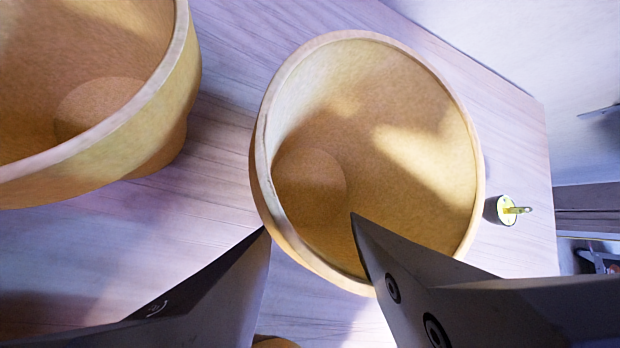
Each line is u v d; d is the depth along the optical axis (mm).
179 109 82
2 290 118
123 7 109
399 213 142
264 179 72
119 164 72
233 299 65
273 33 207
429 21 318
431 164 133
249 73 191
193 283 59
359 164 184
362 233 79
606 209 1208
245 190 172
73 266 129
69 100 140
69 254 130
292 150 189
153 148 81
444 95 116
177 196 155
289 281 171
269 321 161
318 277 180
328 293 181
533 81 378
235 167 172
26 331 118
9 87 113
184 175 159
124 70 148
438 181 129
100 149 60
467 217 107
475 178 112
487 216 224
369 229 77
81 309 127
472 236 102
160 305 51
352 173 193
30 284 122
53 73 128
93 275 132
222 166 169
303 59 87
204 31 183
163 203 151
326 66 106
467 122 114
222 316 59
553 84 376
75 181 65
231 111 179
